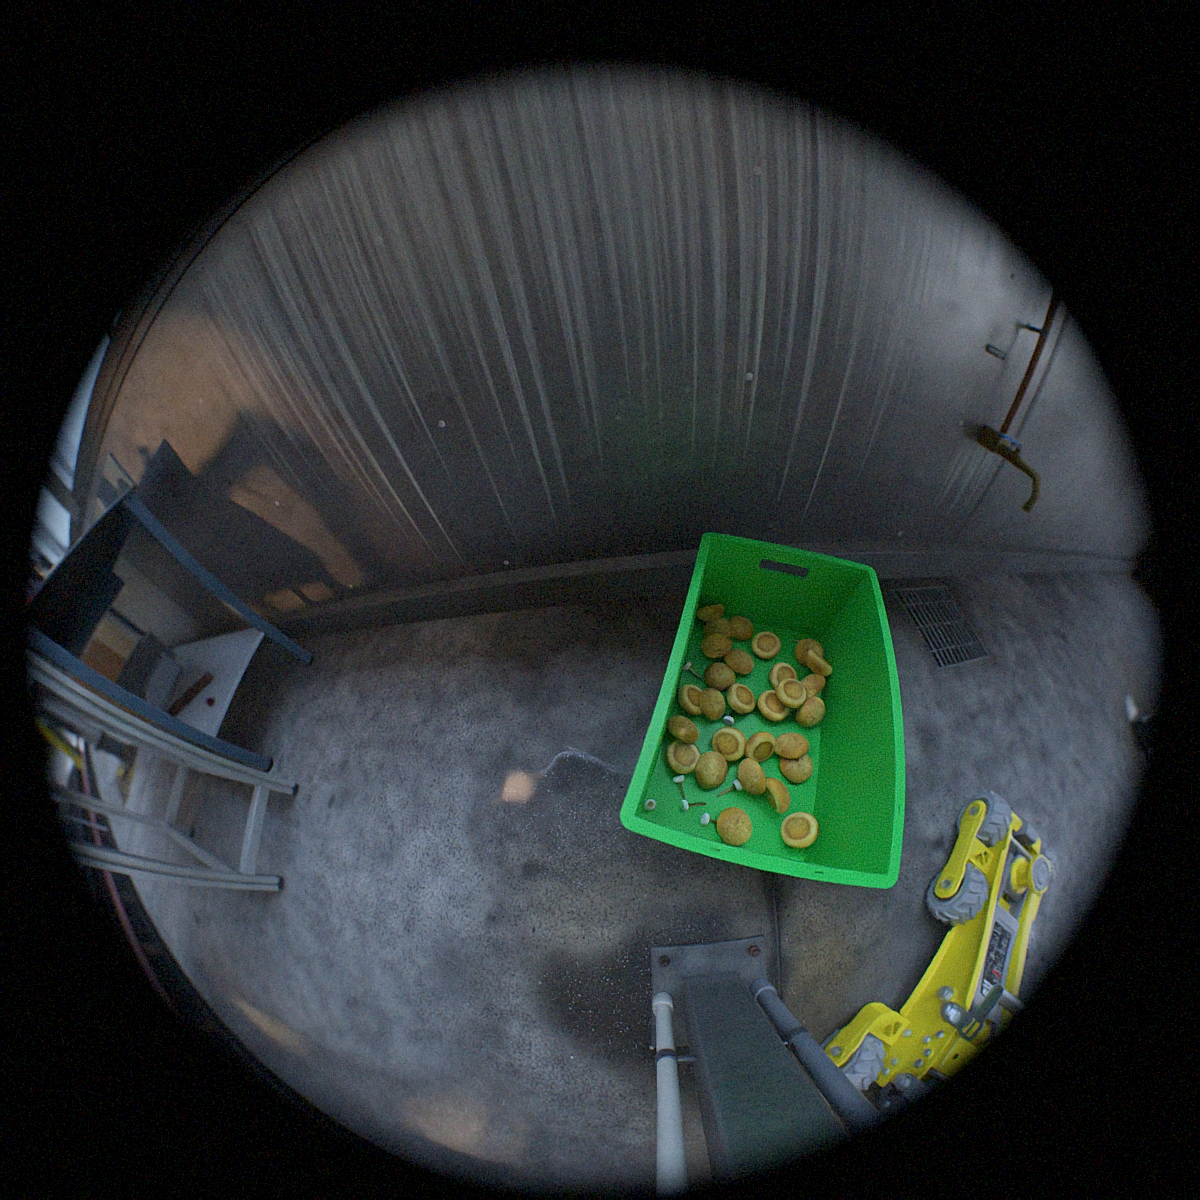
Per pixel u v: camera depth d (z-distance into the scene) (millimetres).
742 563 637
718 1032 191
